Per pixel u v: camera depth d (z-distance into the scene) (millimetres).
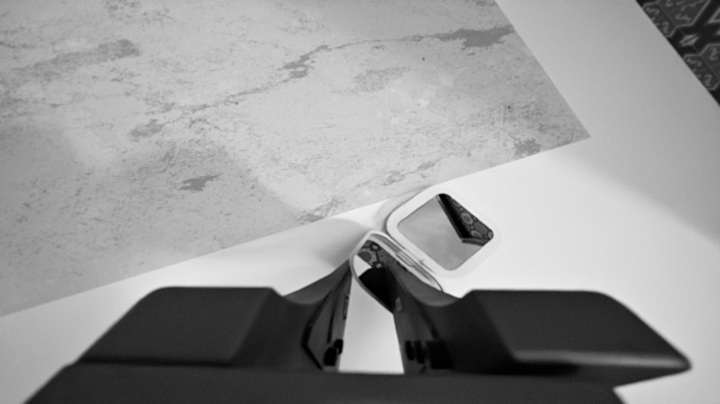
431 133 206
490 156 208
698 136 240
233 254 171
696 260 212
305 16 215
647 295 200
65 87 180
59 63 183
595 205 212
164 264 163
